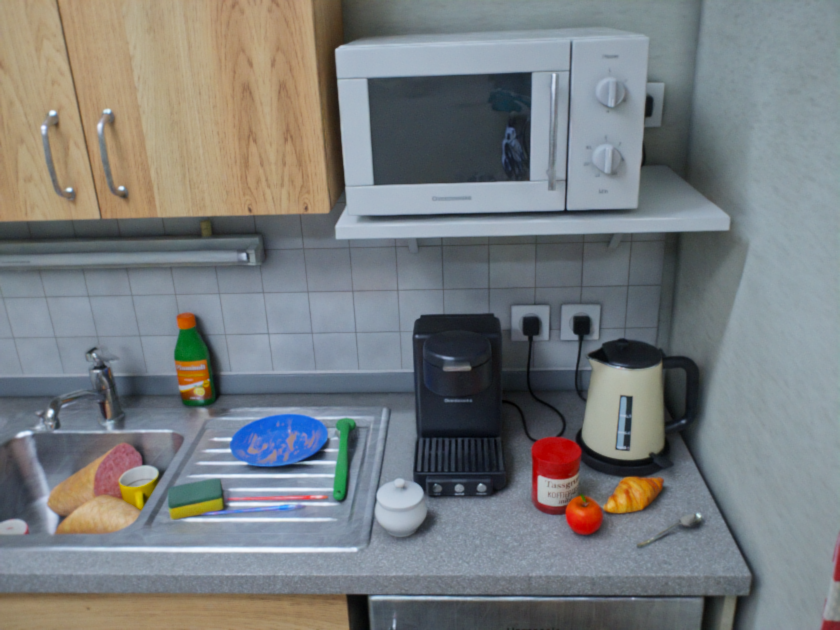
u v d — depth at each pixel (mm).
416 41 1196
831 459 956
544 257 1634
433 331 1436
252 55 1203
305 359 1755
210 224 1619
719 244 1357
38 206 1316
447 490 1380
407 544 1275
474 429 1501
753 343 1206
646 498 1326
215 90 1226
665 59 1478
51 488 1705
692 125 1502
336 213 1618
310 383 1769
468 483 1372
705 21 1412
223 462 1529
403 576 1209
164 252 1596
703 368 1460
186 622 1321
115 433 1653
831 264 948
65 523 1485
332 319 1713
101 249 1631
